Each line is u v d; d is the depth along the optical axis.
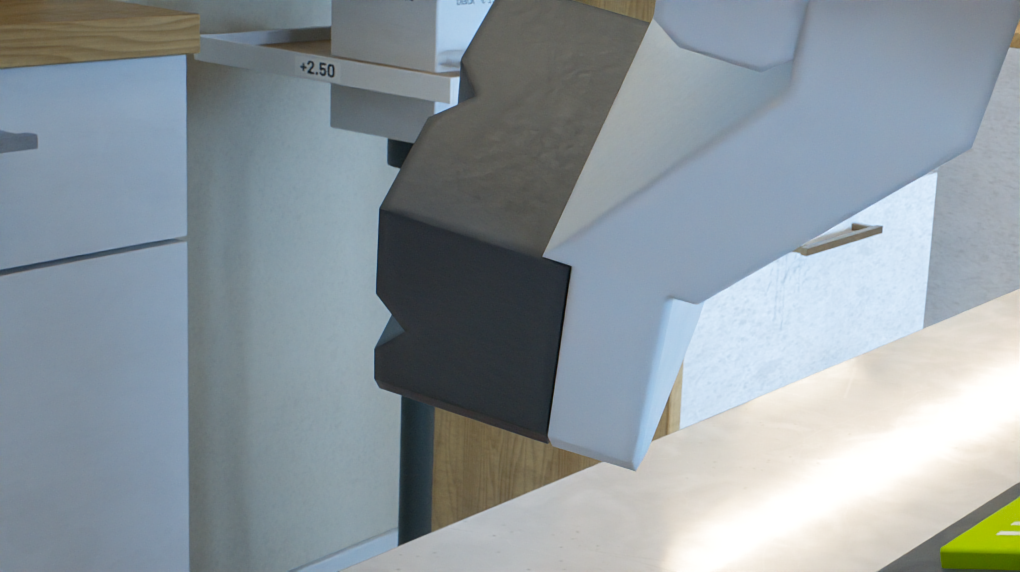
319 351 2.633
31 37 1.592
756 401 0.683
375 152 2.657
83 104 1.669
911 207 3.261
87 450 1.745
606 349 0.098
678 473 0.602
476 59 0.101
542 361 0.100
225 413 2.499
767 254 0.089
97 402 1.745
